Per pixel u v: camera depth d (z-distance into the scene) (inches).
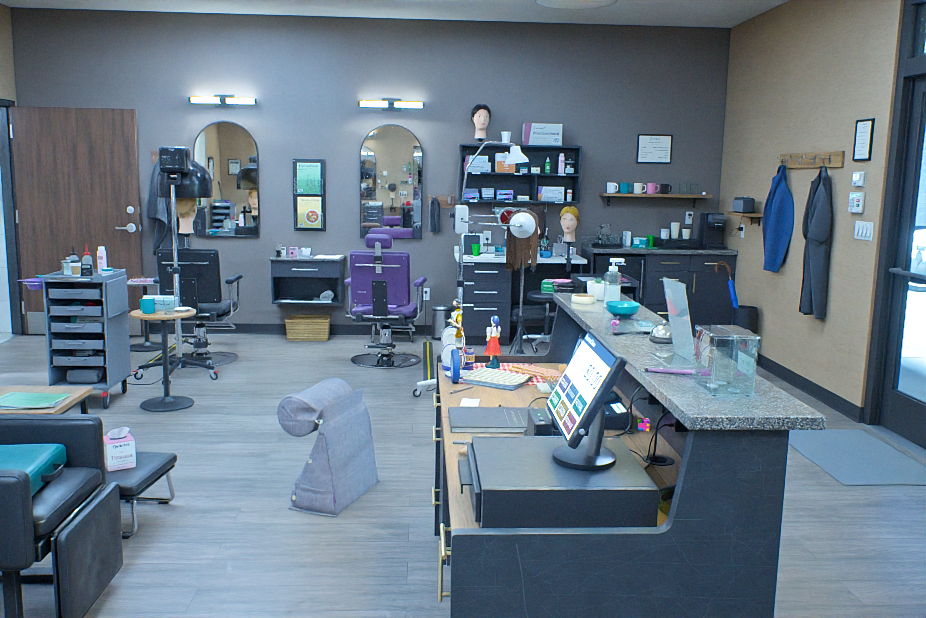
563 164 288.58
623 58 290.98
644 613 67.85
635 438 94.57
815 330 226.63
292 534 135.12
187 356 255.30
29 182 281.22
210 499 148.83
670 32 290.39
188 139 287.66
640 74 292.18
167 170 226.94
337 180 292.59
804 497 154.93
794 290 239.61
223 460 168.92
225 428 189.84
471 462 76.11
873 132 198.39
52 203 282.48
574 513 69.06
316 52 285.23
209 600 113.95
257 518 141.08
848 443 186.73
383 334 258.55
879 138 195.87
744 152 277.79
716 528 66.97
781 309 248.11
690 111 295.19
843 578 123.62
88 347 201.23
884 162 193.76
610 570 67.08
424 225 296.76
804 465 172.33
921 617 112.95
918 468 171.25
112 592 115.61
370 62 286.70
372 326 296.19
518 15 275.83
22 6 276.16
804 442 186.86
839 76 214.97
